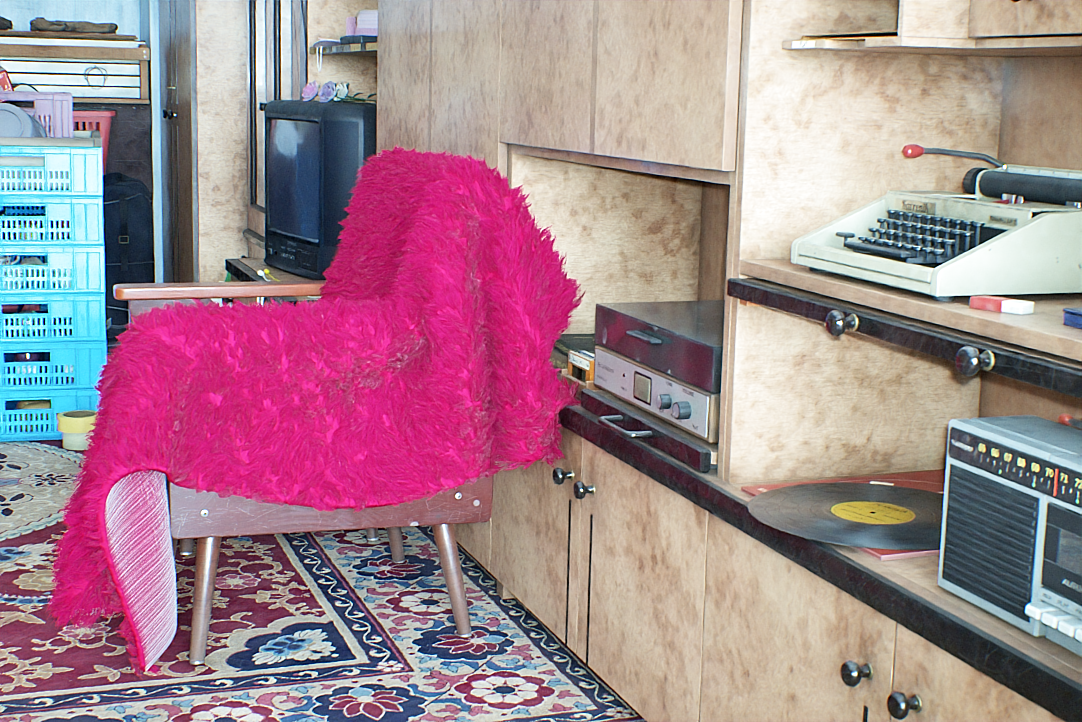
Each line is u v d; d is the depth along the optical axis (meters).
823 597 1.790
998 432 1.538
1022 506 1.487
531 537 2.729
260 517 2.513
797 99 1.988
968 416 2.162
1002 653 1.460
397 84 3.463
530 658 2.652
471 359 2.485
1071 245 1.664
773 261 1.983
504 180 2.572
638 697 2.307
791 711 1.871
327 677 2.544
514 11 2.716
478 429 2.460
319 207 3.967
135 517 2.361
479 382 2.495
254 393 2.415
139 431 2.272
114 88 5.971
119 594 2.338
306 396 2.442
